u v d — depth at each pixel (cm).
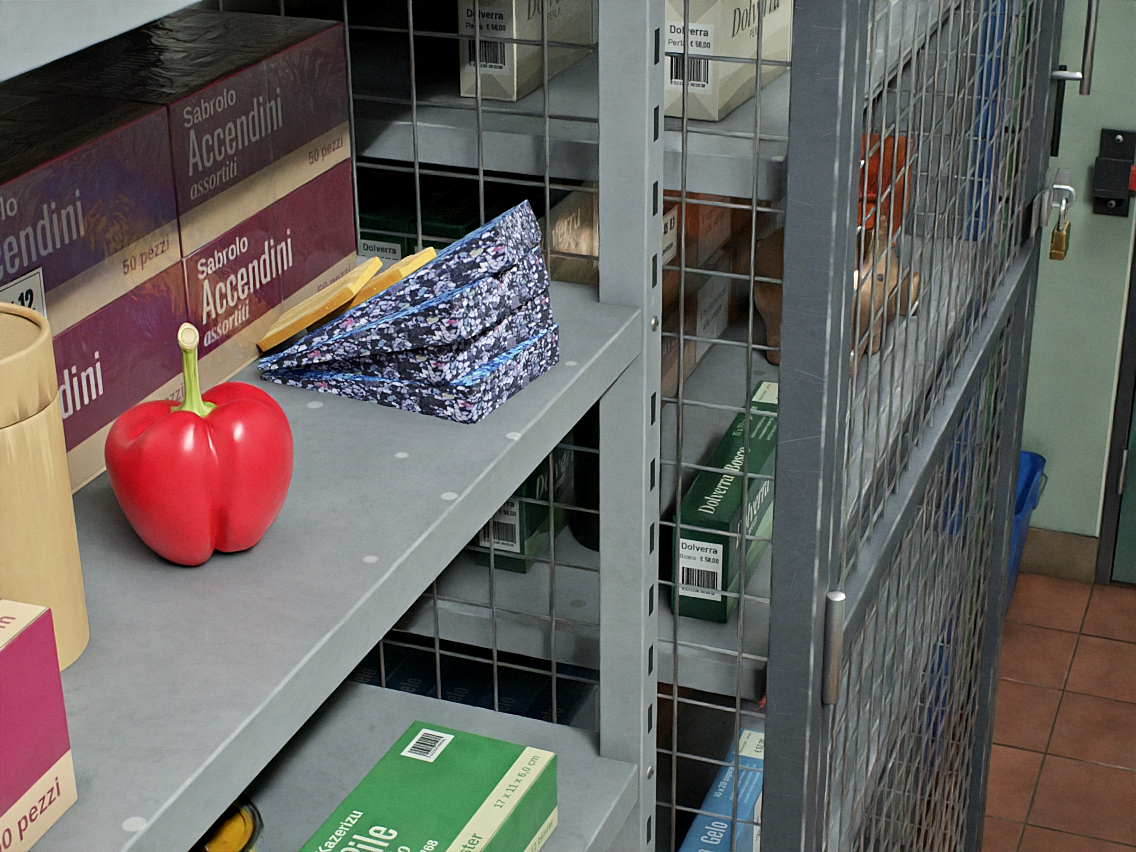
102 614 92.7
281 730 87.5
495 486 108.1
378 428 111.6
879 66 156.0
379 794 130.1
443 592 158.8
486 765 133.1
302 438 110.4
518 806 129.1
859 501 156.7
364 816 127.9
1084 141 334.1
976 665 254.9
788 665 142.3
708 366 201.0
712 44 137.3
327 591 94.5
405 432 111.0
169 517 93.6
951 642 221.9
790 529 137.8
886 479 166.3
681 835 194.6
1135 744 317.3
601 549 137.1
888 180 217.4
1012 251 222.0
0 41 61.8
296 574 96.1
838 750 207.9
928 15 154.3
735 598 155.7
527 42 132.3
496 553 150.1
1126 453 352.4
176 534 94.2
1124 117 330.1
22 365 81.8
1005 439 240.9
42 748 76.1
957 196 180.2
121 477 93.8
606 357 123.0
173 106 107.8
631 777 142.2
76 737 83.3
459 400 111.6
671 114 140.6
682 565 153.0
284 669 88.1
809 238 128.5
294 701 88.3
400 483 105.1
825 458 135.3
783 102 144.1
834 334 132.2
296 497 103.7
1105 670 337.8
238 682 87.1
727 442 163.3
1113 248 339.6
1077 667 338.7
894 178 150.3
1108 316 344.8
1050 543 365.3
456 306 108.7
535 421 112.6
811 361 132.0
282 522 101.1
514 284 114.1
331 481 105.4
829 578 142.9
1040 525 365.4
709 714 214.3
